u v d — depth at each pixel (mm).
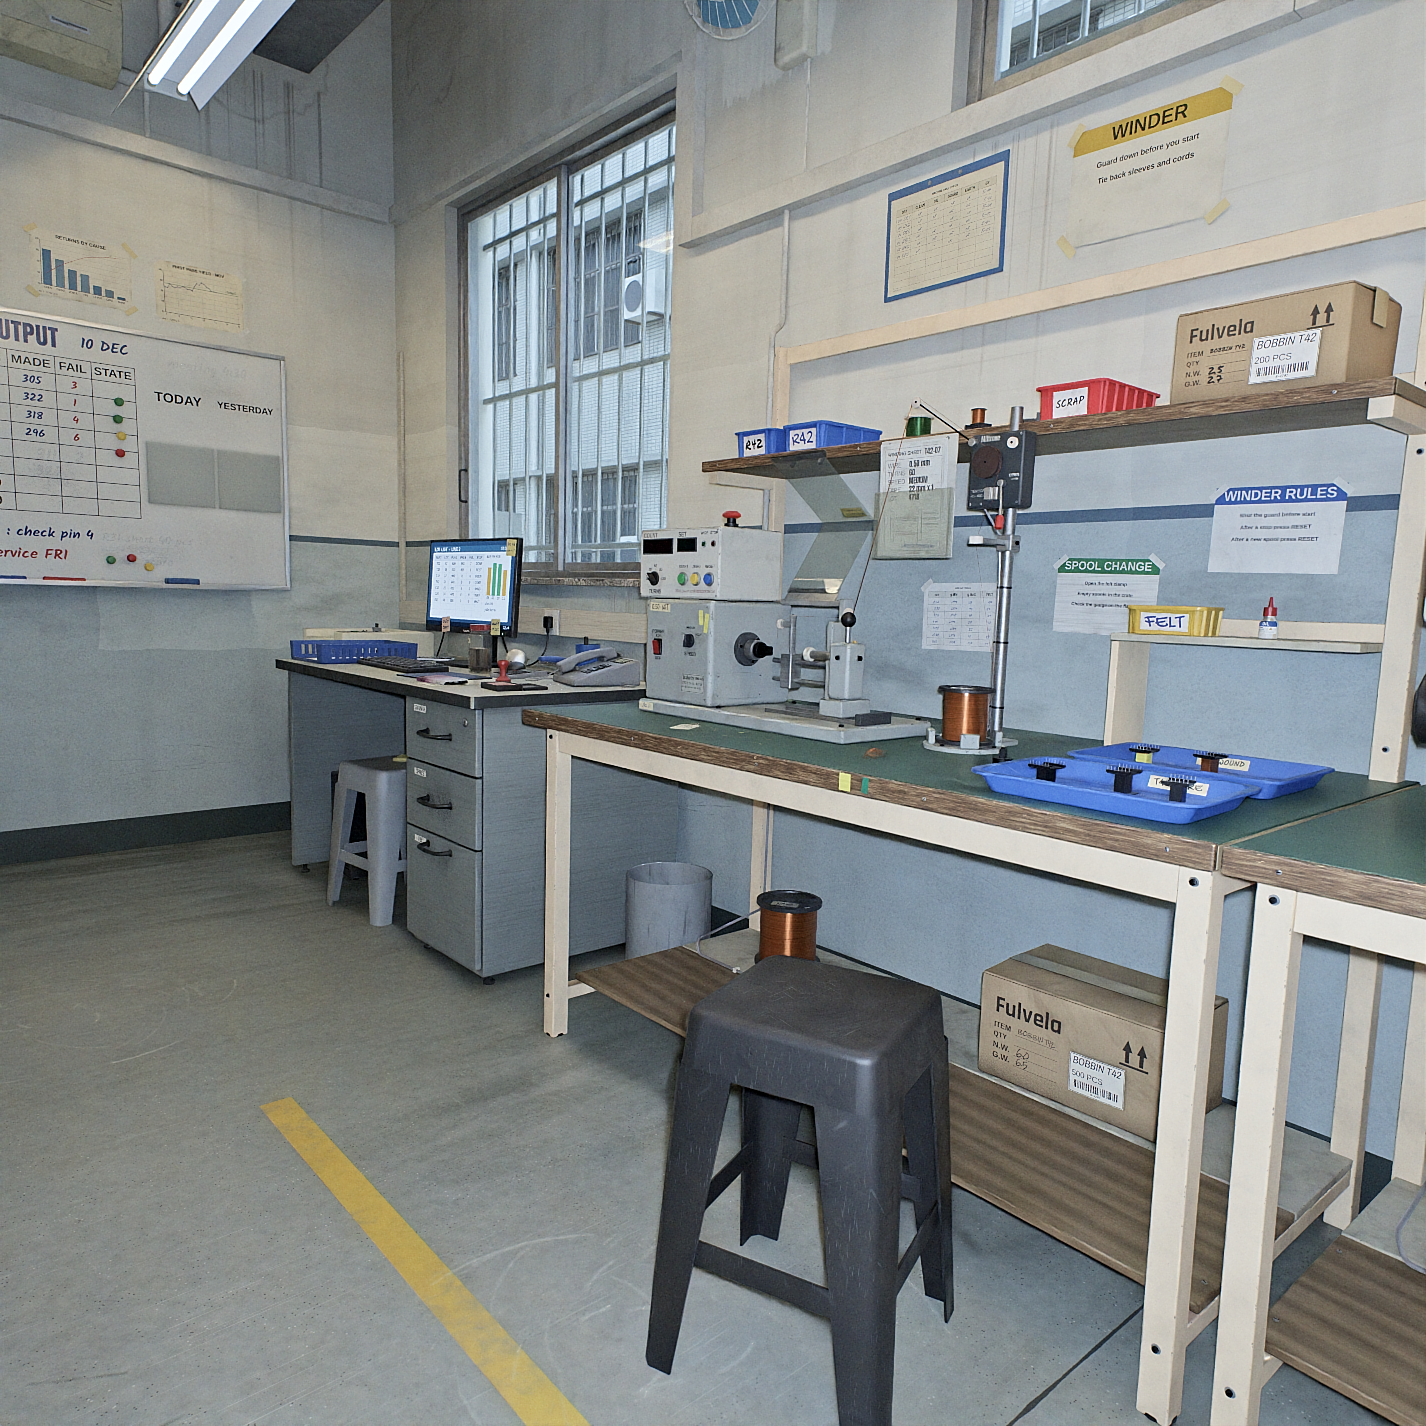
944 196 2245
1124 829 1229
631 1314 1458
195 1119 1952
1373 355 1533
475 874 2569
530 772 2637
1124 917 2030
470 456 4040
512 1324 1433
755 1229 1642
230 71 3257
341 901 3309
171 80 3458
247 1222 1645
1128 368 1961
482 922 2597
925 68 2267
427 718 2720
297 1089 2076
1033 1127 1762
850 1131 1213
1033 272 2099
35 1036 2288
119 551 3728
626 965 2463
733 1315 1462
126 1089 2060
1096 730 2051
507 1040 2324
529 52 3432
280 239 3981
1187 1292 1289
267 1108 1997
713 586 2123
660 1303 1351
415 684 2758
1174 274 1854
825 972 1475
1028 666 2157
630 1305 1476
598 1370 1353
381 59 4157
